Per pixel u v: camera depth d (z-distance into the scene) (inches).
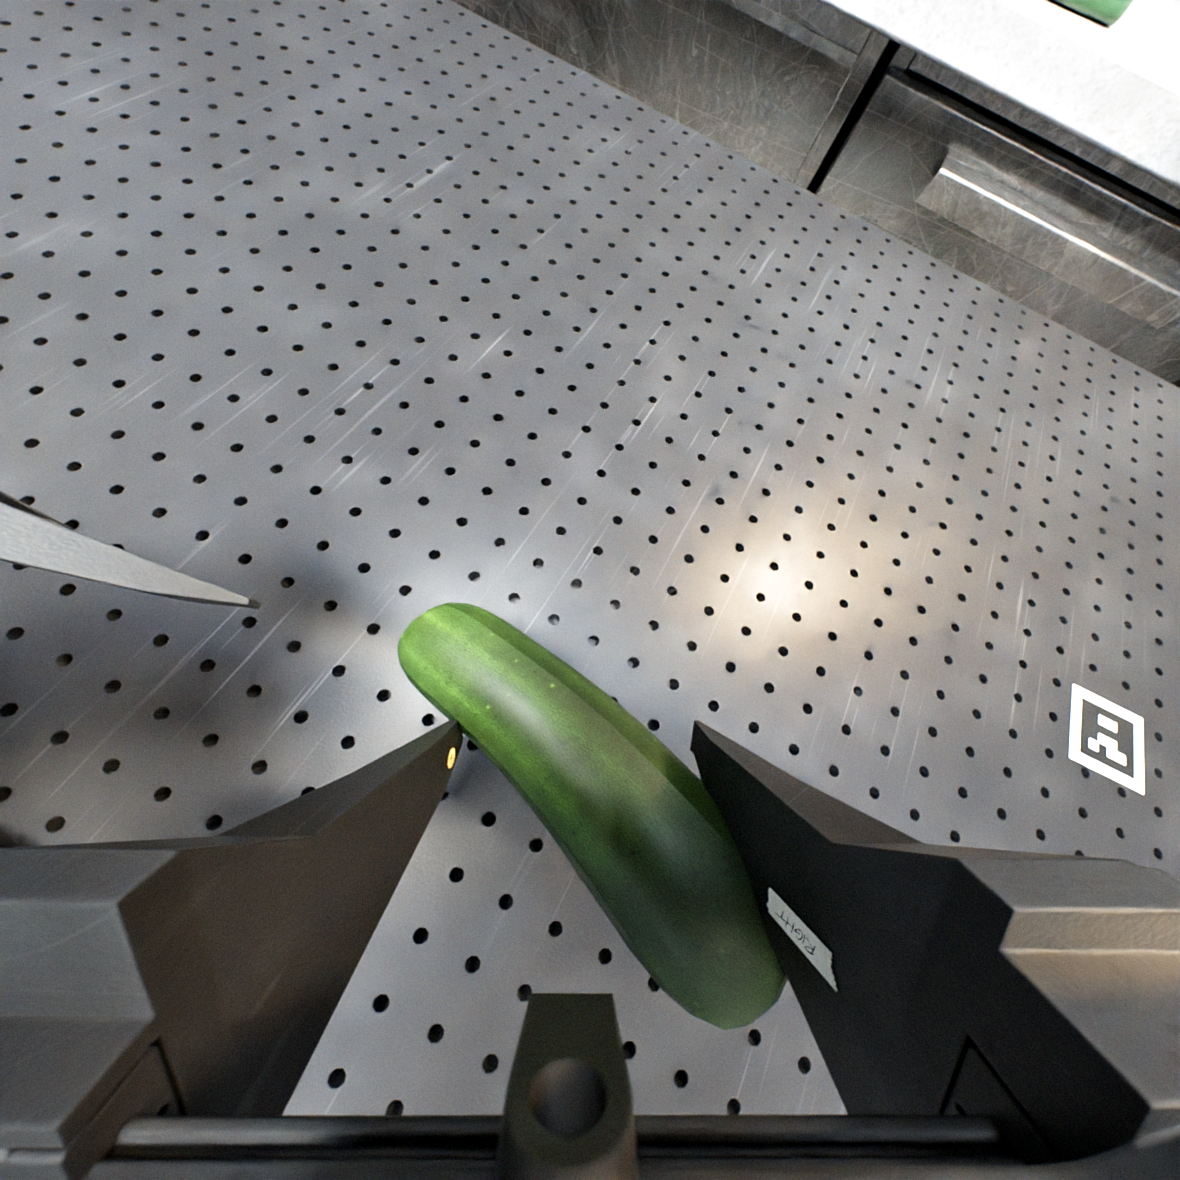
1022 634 9.16
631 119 13.13
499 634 4.70
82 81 9.77
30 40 9.91
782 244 12.31
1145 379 13.23
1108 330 17.13
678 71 16.82
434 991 5.59
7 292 7.77
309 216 9.70
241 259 8.90
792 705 7.74
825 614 8.49
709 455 9.31
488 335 9.36
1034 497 10.63
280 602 6.83
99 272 8.23
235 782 5.96
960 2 11.65
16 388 7.23
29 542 2.35
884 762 7.68
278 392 8.04
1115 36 11.66
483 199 10.79
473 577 7.88
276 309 8.64
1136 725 8.88
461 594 7.37
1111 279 15.11
